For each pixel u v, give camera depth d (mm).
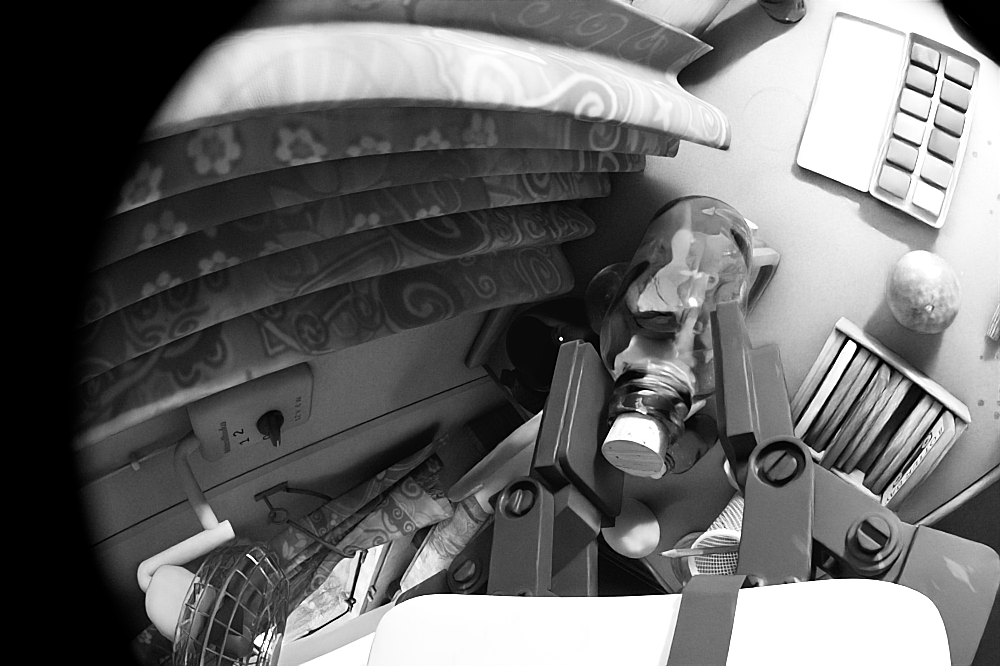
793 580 66
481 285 369
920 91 242
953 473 334
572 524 106
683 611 56
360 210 219
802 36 286
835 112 301
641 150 321
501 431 866
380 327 289
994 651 946
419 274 328
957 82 217
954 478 335
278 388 345
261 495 493
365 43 115
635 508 532
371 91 124
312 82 105
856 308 355
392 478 669
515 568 90
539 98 182
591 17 218
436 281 337
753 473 81
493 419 873
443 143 194
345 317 270
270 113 101
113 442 234
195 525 415
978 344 293
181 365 178
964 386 311
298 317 245
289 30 111
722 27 323
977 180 248
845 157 312
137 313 139
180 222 120
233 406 311
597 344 489
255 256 173
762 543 72
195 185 108
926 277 265
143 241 107
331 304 265
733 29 318
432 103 147
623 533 519
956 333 304
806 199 349
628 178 442
